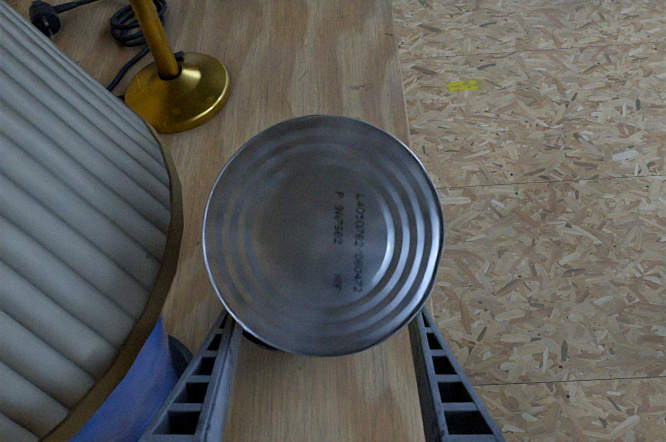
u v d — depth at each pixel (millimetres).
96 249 177
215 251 167
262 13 699
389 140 165
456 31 1996
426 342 175
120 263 187
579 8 2010
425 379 161
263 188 166
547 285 1394
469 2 2088
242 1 718
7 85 154
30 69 167
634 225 1469
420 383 169
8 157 150
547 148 1647
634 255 1419
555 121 1706
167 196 222
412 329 187
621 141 1637
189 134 587
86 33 712
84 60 679
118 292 185
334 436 397
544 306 1363
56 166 166
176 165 563
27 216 155
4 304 152
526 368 1280
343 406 409
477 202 1559
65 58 201
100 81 652
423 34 2003
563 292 1379
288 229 167
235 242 168
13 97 155
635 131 1654
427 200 166
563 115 1717
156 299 200
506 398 1245
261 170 166
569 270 1412
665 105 1702
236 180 166
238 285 168
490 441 140
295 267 168
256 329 170
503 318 1355
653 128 1654
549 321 1340
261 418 410
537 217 1512
